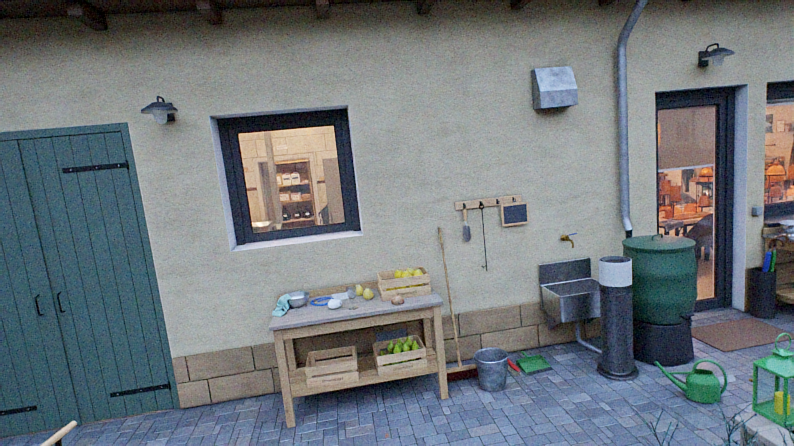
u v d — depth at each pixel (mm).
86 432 3580
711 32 4157
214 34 3457
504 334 4194
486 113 3901
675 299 3577
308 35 3572
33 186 3397
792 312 4504
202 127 3531
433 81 3787
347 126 3951
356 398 3695
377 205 3848
